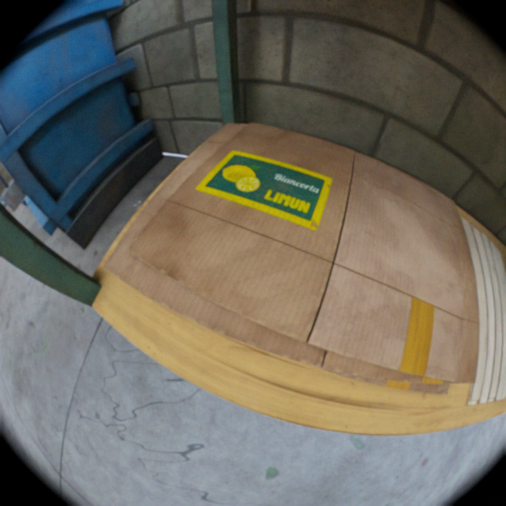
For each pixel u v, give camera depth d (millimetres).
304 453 277
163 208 251
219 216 243
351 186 279
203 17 238
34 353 306
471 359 138
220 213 245
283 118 490
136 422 292
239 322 188
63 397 266
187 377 200
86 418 256
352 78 309
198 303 197
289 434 308
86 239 534
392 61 218
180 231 231
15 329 320
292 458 271
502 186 239
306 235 230
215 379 201
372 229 237
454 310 174
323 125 460
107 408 294
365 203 261
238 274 205
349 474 223
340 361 167
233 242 224
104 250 538
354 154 346
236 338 180
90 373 337
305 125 484
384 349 162
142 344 216
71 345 366
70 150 363
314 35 243
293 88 400
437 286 194
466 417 113
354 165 310
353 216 247
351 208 255
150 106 567
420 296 189
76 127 341
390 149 422
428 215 259
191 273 204
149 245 221
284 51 309
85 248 541
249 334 183
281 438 303
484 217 356
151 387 351
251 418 331
